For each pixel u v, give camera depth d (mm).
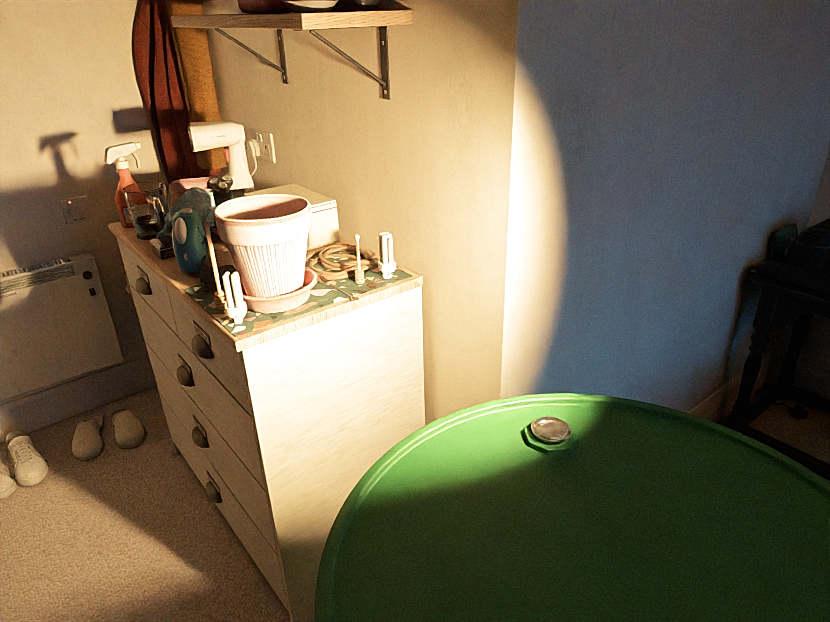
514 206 1094
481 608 559
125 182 1629
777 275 1782
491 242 1151
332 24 1032
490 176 1098
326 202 1468
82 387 2296
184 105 1992
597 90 1129
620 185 1288
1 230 1971
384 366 1353
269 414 1195
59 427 2252
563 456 743
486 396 1316
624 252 1394
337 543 620
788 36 1535
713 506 663
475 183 1136
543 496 683
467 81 1071
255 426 1190
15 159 1928
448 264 1279
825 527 633
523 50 975
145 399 2401
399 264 1430
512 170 1057
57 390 2246
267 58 1634
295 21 1013
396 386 1401
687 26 1240
